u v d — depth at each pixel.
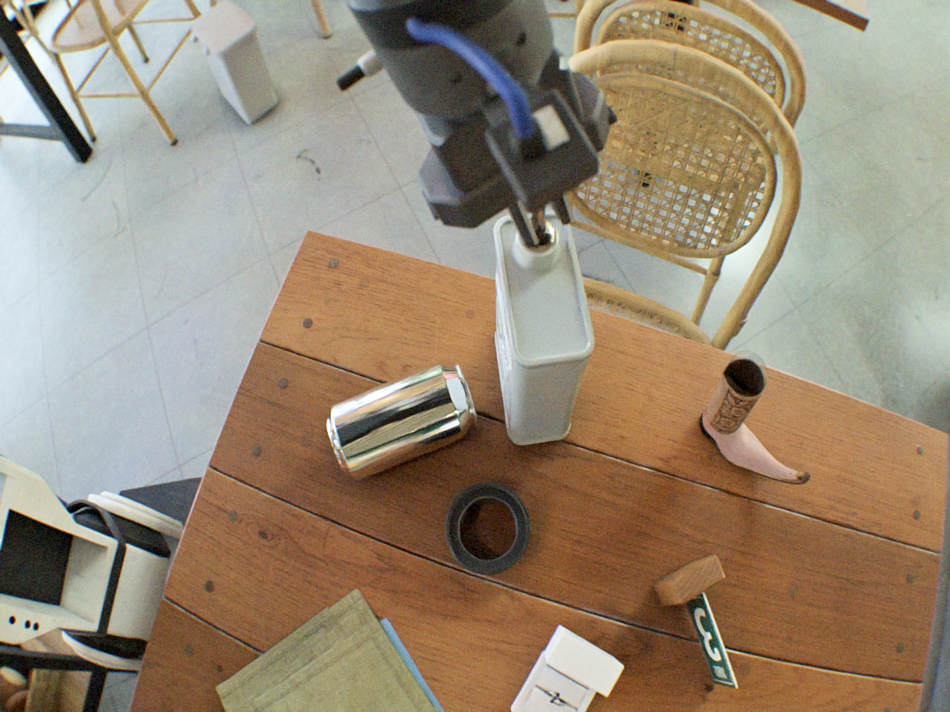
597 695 0.470
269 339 0.614
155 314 1.521
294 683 0.476
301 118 1.743
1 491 0.419
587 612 0.500
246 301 1.512
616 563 0.512
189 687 0.486
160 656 0.497
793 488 0.521
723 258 1.163
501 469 0.550
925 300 1.395
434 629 0.501
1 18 1.186
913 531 0.489
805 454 0.532
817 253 1.468
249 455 0.569
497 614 0.503
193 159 1.724
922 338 1.353
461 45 0.210
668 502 0.528
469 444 0.561
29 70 1.382
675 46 0.585
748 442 0.520
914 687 0.428
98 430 1.405
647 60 0.605
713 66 0.576
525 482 0.545
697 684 0.464
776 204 1.532
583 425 0.560
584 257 1.495
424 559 0.525
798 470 0.527
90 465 1.370
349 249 0.647
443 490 0.547
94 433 1.403
